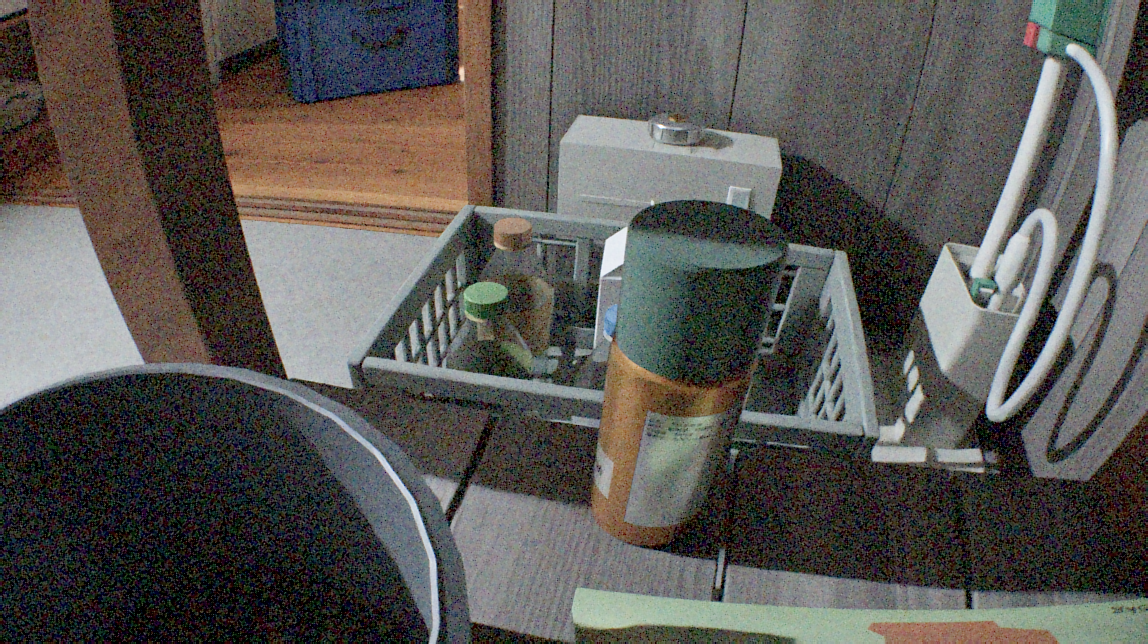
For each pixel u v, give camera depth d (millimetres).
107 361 743
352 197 1096
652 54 655
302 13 1357
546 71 690
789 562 329
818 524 349
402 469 196
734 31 620
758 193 638
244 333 382
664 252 224
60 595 234
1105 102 368
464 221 665
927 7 550
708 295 224
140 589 277
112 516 253
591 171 658
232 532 285
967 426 634
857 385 487
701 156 625
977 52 567
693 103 685
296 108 1491
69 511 236
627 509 316
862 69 616
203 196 317
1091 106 532
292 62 1459
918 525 345
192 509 272
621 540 338
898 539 338
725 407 265
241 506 274
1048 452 566
